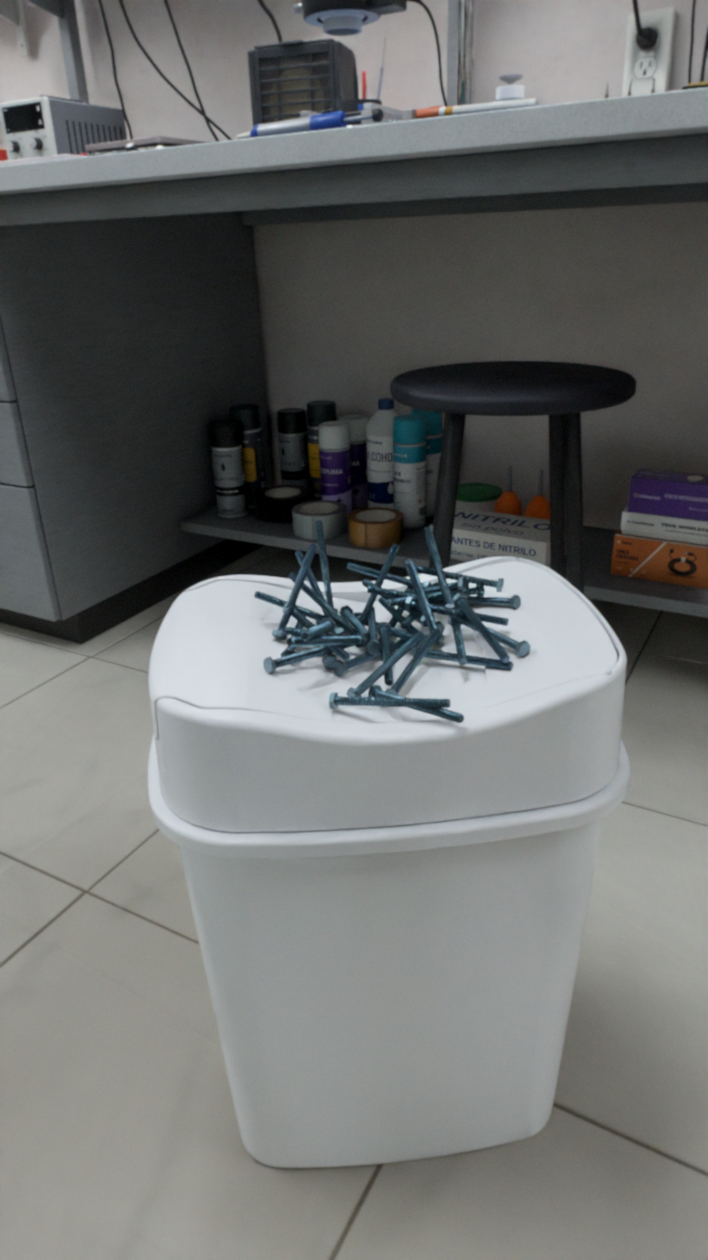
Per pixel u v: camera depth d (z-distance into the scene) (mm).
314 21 1037
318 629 529
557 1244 612
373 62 1556
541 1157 670
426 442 1639
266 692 505
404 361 1759
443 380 1069
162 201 1075
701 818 1051
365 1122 640
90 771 1193
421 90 1533
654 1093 717
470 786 492
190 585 1838
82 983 846
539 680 506
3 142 2059
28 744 1264
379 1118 638
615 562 1380
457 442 1041
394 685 530
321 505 1671
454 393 976
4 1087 743
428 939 551
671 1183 648
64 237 1364
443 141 826
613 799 519
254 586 656
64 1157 684
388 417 1660
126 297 1506
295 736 470
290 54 1361
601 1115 701
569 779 505
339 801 488
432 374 1120
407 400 1022
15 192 1166
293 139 902
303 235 1761
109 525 1572
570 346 1579
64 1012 815
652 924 892
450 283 1646
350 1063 605
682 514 1299
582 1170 660
